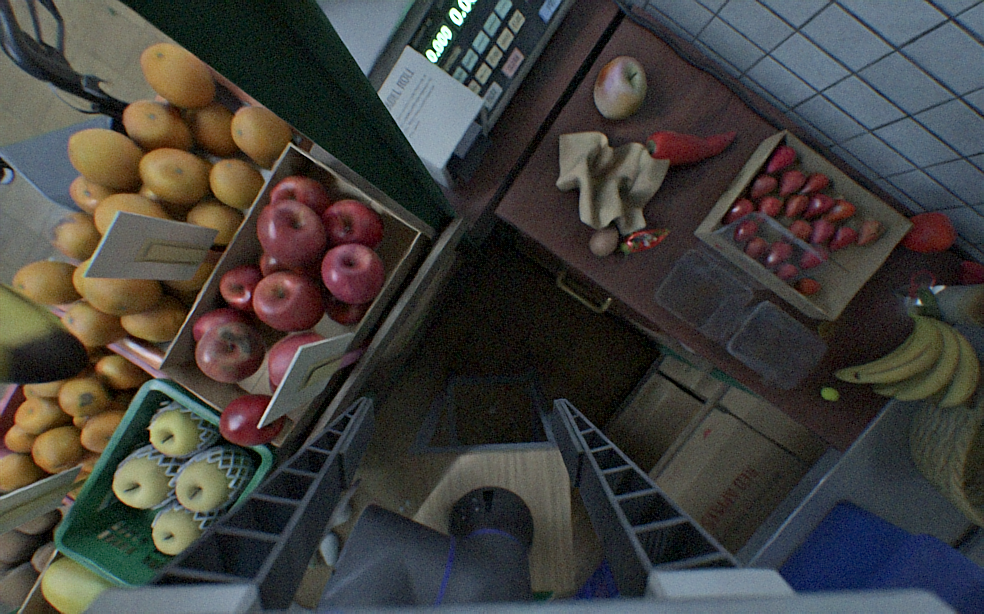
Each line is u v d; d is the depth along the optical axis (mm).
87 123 781
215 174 484
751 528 904
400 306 471
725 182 568
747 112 555
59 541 506
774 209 535
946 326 509
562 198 576
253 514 85
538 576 804
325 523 94
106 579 511
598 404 1502
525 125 564
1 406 606
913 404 604
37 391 549
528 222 582
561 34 548
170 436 489
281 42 123
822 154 554
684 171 567
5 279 1492
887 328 590
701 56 547
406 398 1517
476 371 1496
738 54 535
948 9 359
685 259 583
